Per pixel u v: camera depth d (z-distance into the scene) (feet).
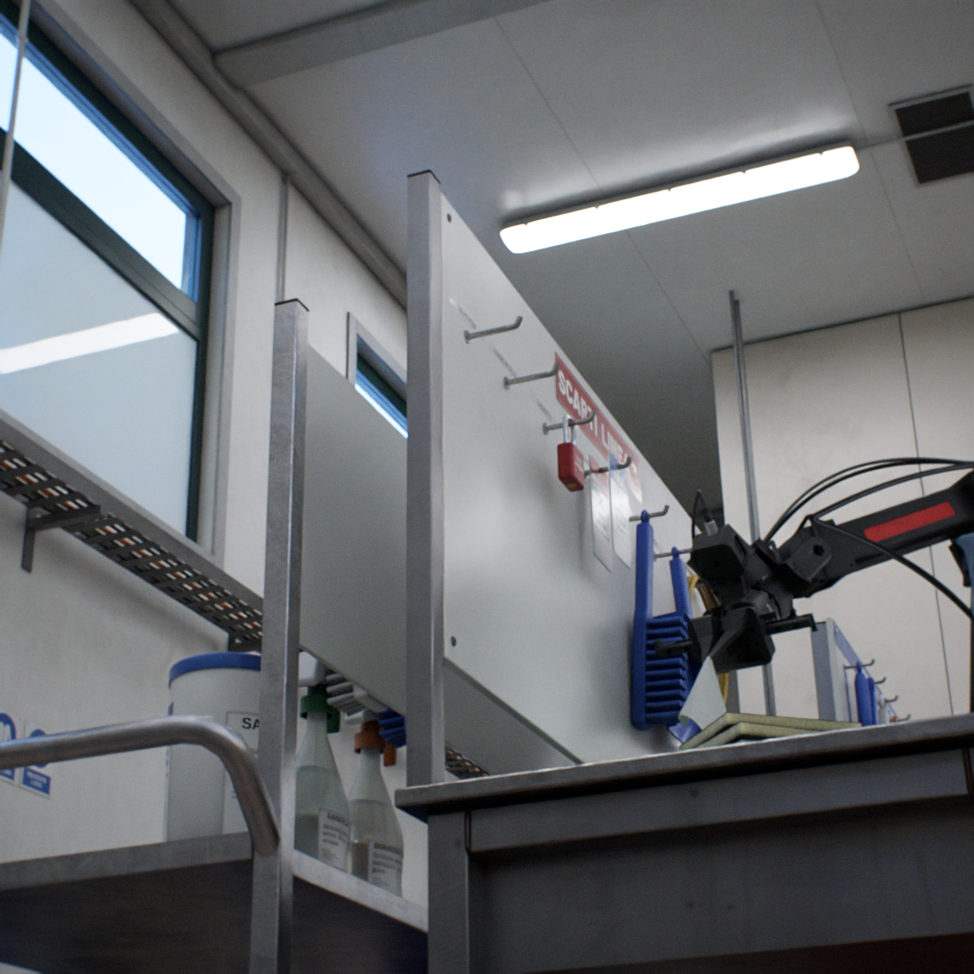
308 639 5.230
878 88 23.625
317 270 25.083
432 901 4.560
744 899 4.370
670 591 7.328
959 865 4.210
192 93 22.431
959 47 22.894
